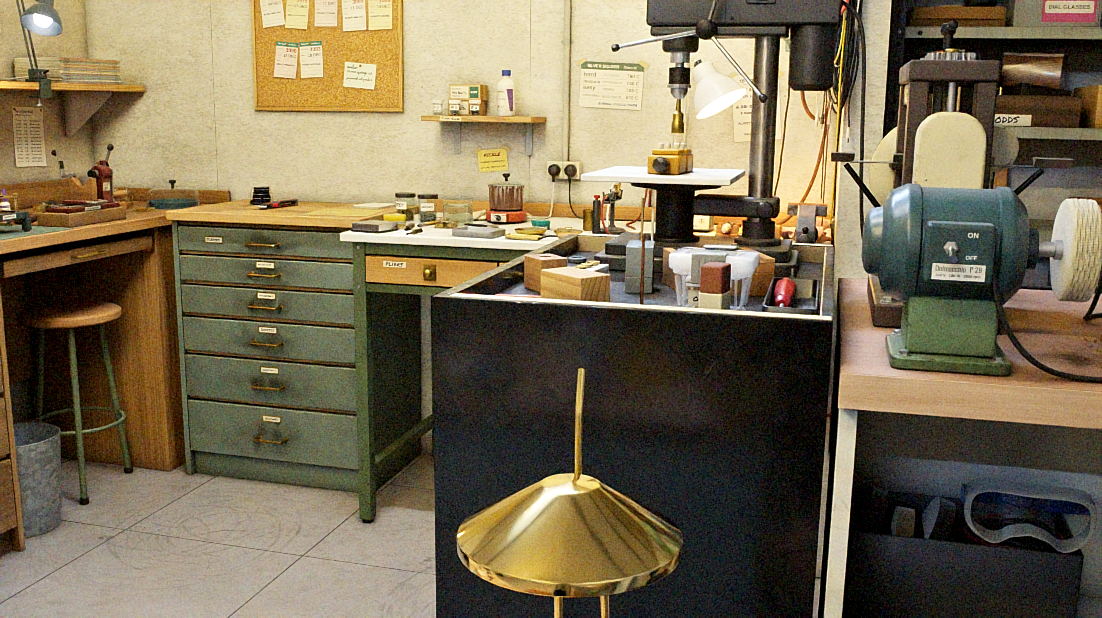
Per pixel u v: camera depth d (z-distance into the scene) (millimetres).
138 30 3814
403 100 3579
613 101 3388
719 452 1121
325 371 3329
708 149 3338
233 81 3747
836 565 1100
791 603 1130
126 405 3575
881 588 1310
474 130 3537
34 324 3166
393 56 3554
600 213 2963
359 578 2787
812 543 1111
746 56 3254
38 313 3250
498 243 2858
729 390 1105
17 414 3656
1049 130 2744
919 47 3113
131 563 2850
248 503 3303
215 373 3443
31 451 2955
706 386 1111
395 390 3535
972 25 2773
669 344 1114
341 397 3330
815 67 1483
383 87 3584
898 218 1042
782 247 1541
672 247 1541
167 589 2701
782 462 1104
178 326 3448
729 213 1556
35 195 3642
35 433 3156
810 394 1083
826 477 2762
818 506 1102
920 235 1028
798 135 3255
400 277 2973
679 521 1147
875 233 1066
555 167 3414
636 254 1356
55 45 3721
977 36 2750
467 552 407
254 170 3789
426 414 3782
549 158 3484
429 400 3768
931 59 1247
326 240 3243
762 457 1109
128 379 3552
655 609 1174
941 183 1212
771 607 1137
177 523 3133
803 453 1096
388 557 2922
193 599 2649
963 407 1016
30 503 2985
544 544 395
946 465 1432
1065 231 1041
